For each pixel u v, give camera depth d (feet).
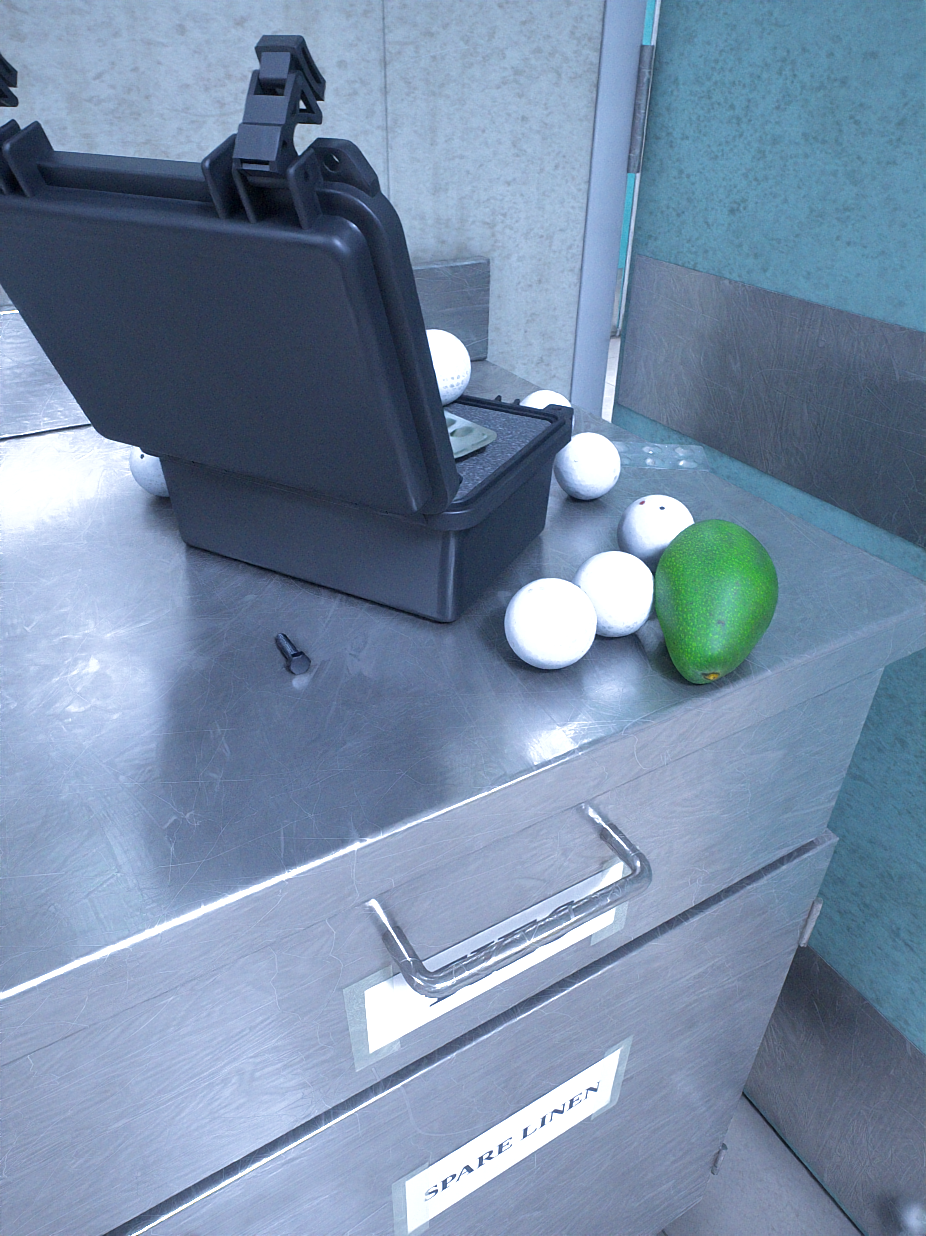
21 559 1.585
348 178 0.855
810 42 2.048
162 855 1.009
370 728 1.203
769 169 2.238
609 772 1.229
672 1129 2.332
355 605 1.469
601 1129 2.040
